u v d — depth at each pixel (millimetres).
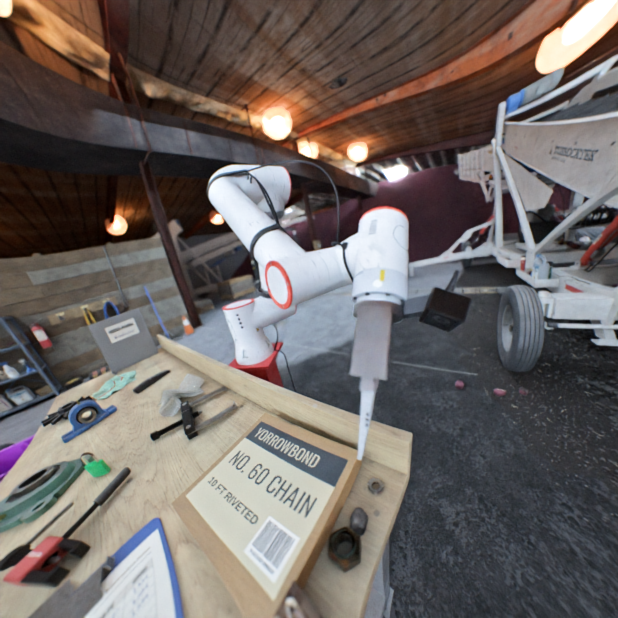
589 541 601
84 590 208
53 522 283
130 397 695
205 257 9456
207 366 706
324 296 5503
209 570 214
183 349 845
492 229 4441
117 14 2546
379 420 1414
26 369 2584
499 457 924
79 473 379
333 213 16754
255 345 701
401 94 5006
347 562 191
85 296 3271
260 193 516
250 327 684
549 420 995
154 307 4188
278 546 208
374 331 217
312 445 349
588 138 1394
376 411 1501
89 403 554
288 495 271
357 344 220
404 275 260
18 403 2464
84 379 3249
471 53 3855
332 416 353
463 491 837
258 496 275
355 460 305
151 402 641
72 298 3110
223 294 8539
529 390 1247
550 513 666
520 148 2481
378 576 447
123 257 3750
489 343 1921
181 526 269
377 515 250
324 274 316
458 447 1061
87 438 497
